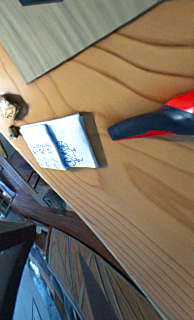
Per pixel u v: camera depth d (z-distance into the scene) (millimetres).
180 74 104
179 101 102
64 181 306
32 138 309
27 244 58
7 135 415
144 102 129
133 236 217
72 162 252
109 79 152
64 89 211
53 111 247
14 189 3015
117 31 123
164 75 110
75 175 268
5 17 216
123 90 143
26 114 307
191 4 92
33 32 193
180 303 219
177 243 173
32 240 62
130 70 128
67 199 328
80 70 178
